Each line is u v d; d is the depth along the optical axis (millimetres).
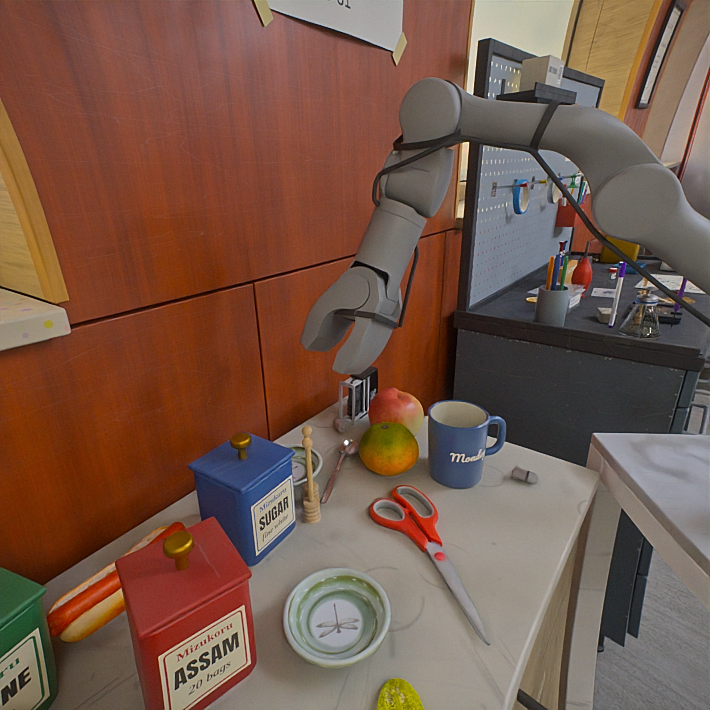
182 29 524
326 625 433
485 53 959
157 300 559
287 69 642
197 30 537
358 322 558
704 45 3973
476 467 607
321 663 388
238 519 481
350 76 742
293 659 415
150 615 339
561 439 1110
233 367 672
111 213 499
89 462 537
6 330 430
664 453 637
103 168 485
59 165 456
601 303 1230
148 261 541
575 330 1011
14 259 497
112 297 517
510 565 502
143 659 343
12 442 474
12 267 507
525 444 1169
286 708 382
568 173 1600
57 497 519
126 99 491
